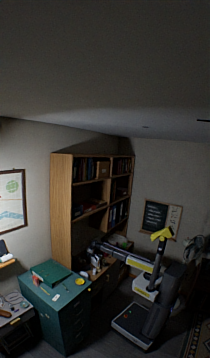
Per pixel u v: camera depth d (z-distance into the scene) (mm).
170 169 2304
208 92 429
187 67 315
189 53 257
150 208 2523
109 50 294
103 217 2165
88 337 1566
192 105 592
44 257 1676
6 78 420
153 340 1336
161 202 2411
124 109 825
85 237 2298
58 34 236
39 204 1548
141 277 1500
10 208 1270
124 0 150
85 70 400
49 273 1419
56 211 1611
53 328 1179
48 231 1691
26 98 659
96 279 1807
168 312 1271
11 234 1308
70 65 370
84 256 2232
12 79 434
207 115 688
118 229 2840
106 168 1950
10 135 1184
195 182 2129
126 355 1321
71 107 846
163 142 2311
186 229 2251
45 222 1641
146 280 1454
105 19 196
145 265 1498
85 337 1552
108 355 1321
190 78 368
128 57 317
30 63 344
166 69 348
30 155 1383
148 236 2593
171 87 456
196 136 1471
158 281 1434
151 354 1313
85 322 1474
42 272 1407
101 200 2119
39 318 1299
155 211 2483
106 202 2077
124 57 319
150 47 266
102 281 1965
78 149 1905
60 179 1524
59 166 1513
